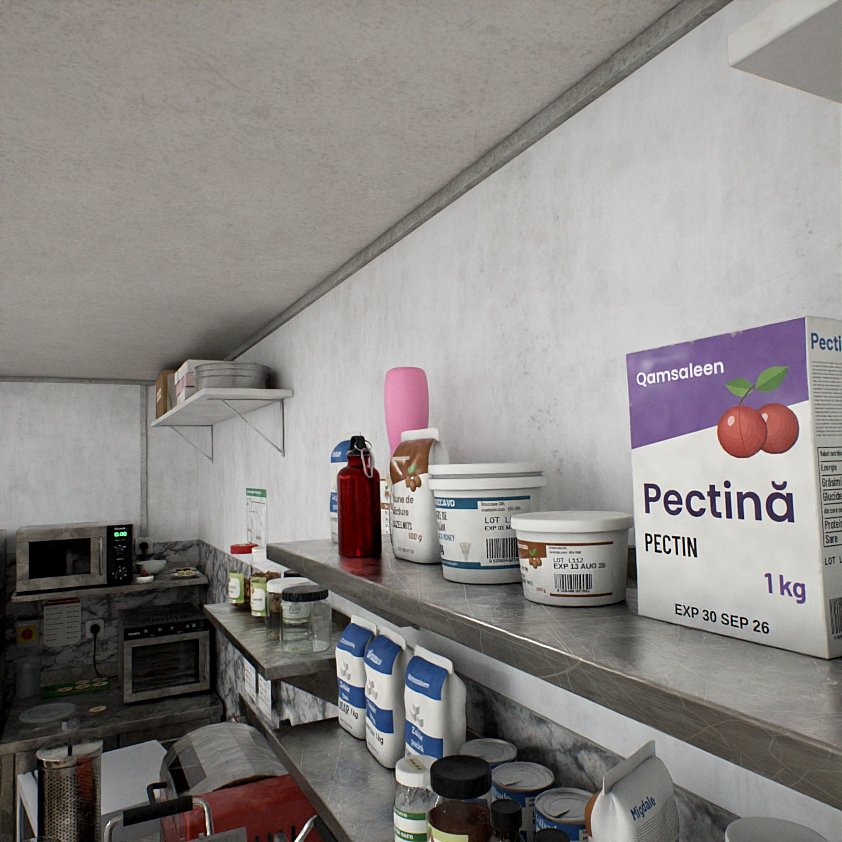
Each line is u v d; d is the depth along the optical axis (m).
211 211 1.227
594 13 0.713
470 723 1.092
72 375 3.201
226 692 2.838
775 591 0.468
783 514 0.463
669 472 0.547
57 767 1.590
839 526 0.451
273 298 1.867
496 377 1.030
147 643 2.870
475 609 0.618
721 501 0.504
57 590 2.892
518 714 0.974
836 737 0.317
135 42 0.739
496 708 1.025
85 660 3.224
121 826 2.053
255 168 1.057
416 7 0.696
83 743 1.686
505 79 0.832
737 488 0.493
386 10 0.699
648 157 0.758
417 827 0.790
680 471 0.537
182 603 3.340
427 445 0.919
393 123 0.931
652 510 0.562
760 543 0.477
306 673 1.327
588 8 0.705
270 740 1.187
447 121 0.930
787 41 0.348
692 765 0.702
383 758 1.032
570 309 0.876
